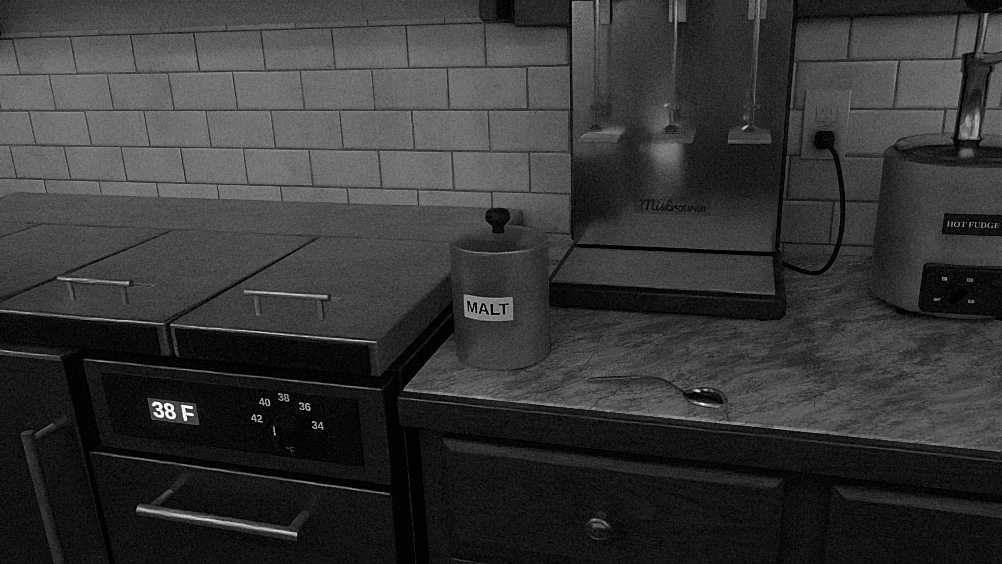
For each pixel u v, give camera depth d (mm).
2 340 1163
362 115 1579
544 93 1465
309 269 1231
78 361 1132
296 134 1632
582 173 1307
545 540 1001
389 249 1316
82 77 1733
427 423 958
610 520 965
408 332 1050
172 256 1326
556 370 1007
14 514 1235
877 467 820
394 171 1598
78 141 1790
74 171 1819
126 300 1113
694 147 1244
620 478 943
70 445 1152
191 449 1094
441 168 1569
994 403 886
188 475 1105
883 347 1034
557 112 1470
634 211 1303
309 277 1194
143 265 1284
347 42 1539
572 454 958
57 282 1218
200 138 1698
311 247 1344
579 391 951
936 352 1014
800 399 912
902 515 860
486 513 1013
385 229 1434
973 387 923
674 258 1266
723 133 1226
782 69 1174
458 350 1041
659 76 1225
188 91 1670
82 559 1224
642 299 1150
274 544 1101
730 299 1116
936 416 864
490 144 1526
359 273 1203
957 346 1029
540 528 997
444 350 1078
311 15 1542
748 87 1195
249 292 1046
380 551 1052
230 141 1680
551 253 1471
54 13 1701
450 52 1489
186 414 1072
